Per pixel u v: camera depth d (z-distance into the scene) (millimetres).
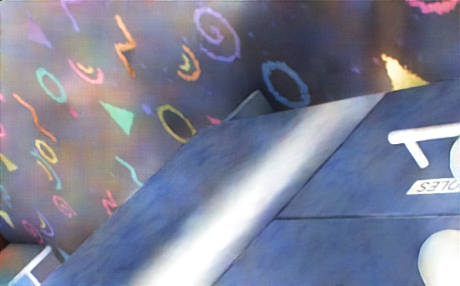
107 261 1243
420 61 1242
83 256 1328
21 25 2042
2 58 2257
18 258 3255
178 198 1281
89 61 1933
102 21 1771
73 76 2041
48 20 1930
